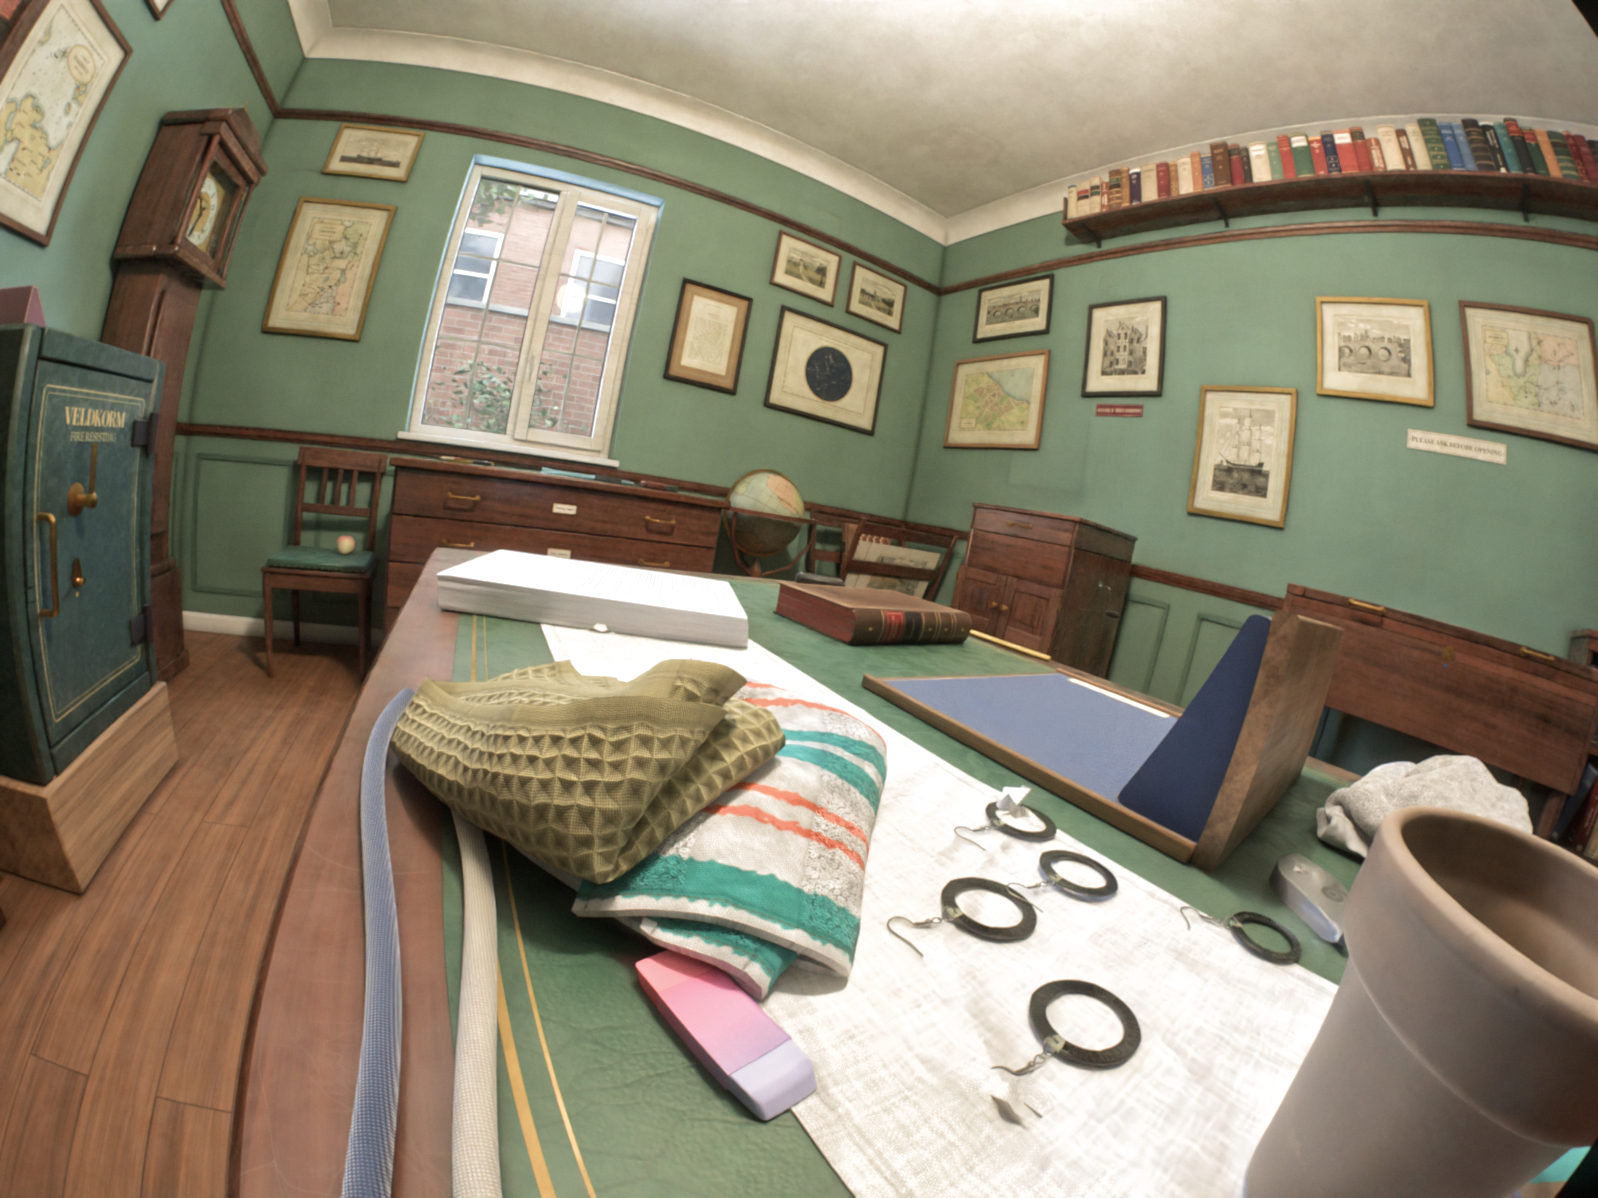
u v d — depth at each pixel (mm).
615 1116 93
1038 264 2647
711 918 147
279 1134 53
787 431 3079
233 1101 347
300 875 135
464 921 139
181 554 1737
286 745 1310
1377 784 245
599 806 154
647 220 2547
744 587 938
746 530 2572
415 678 320
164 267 953
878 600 738
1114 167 2060
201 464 1723
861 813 216
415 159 1866
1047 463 2655
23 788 397
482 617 484
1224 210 1631
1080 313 2453
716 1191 77
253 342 1735
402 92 1712
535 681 223
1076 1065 114
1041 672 617
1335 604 998
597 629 501
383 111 1704
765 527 2546
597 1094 98
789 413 3062
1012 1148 88
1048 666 701
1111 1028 127
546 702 194
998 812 278
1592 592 458
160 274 946
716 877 161
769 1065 110
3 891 301
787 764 221
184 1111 275
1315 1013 108
